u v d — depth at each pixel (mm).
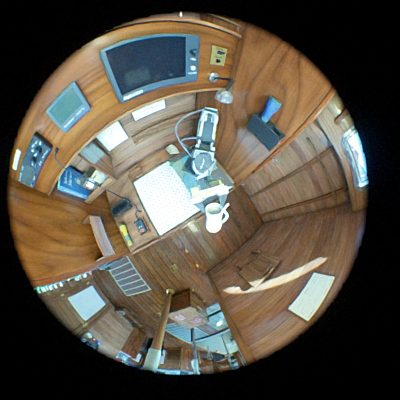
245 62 116
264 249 908
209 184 339
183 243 1423
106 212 610
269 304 255
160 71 138
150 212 690
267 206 1333
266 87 155
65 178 271
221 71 196
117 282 1151
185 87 240
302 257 361
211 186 342
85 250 266
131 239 637
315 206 530
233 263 1105
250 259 890
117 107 188
